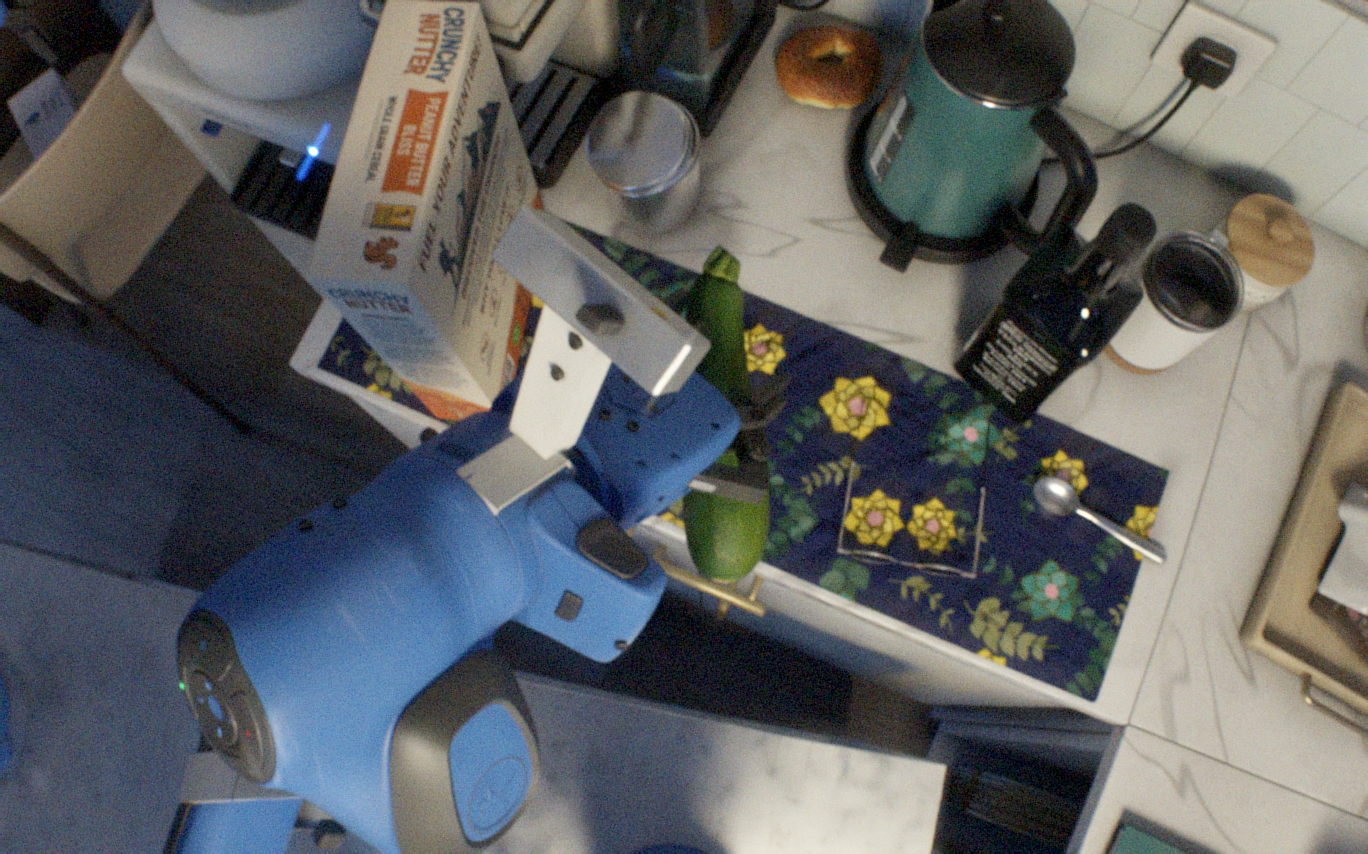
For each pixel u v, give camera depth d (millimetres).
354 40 861
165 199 1399
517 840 926
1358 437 838
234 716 340
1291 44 714
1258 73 762
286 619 343
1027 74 681
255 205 1183
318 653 345
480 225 684
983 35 687
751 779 940
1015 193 808
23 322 1842
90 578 986
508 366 826
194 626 348
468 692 396
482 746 402
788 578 818
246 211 1167
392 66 588
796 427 847
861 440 845
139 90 941
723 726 952
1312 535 816
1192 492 833
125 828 924
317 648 345
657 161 785
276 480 1761
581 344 381
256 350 1821
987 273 882
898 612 810
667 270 882
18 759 938
